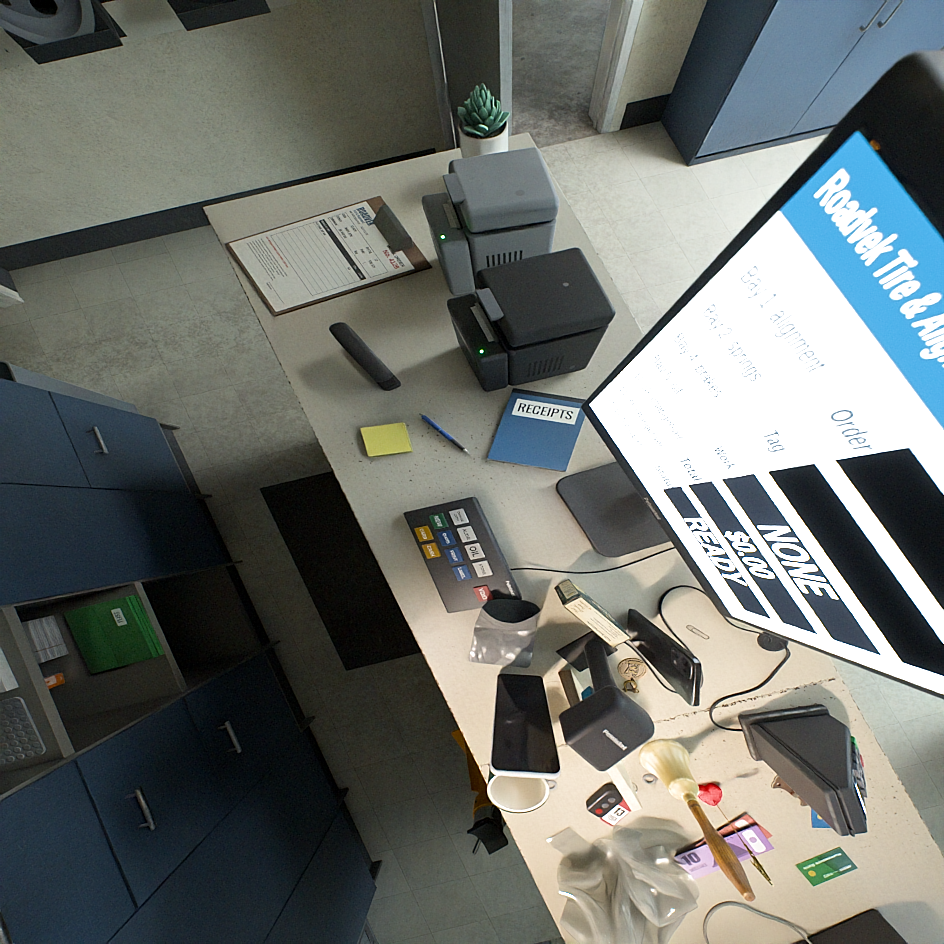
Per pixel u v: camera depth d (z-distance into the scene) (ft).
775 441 0.571
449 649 1.464
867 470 0.470
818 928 1.381
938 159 0.290
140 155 3.968
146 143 3.876
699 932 1.383
